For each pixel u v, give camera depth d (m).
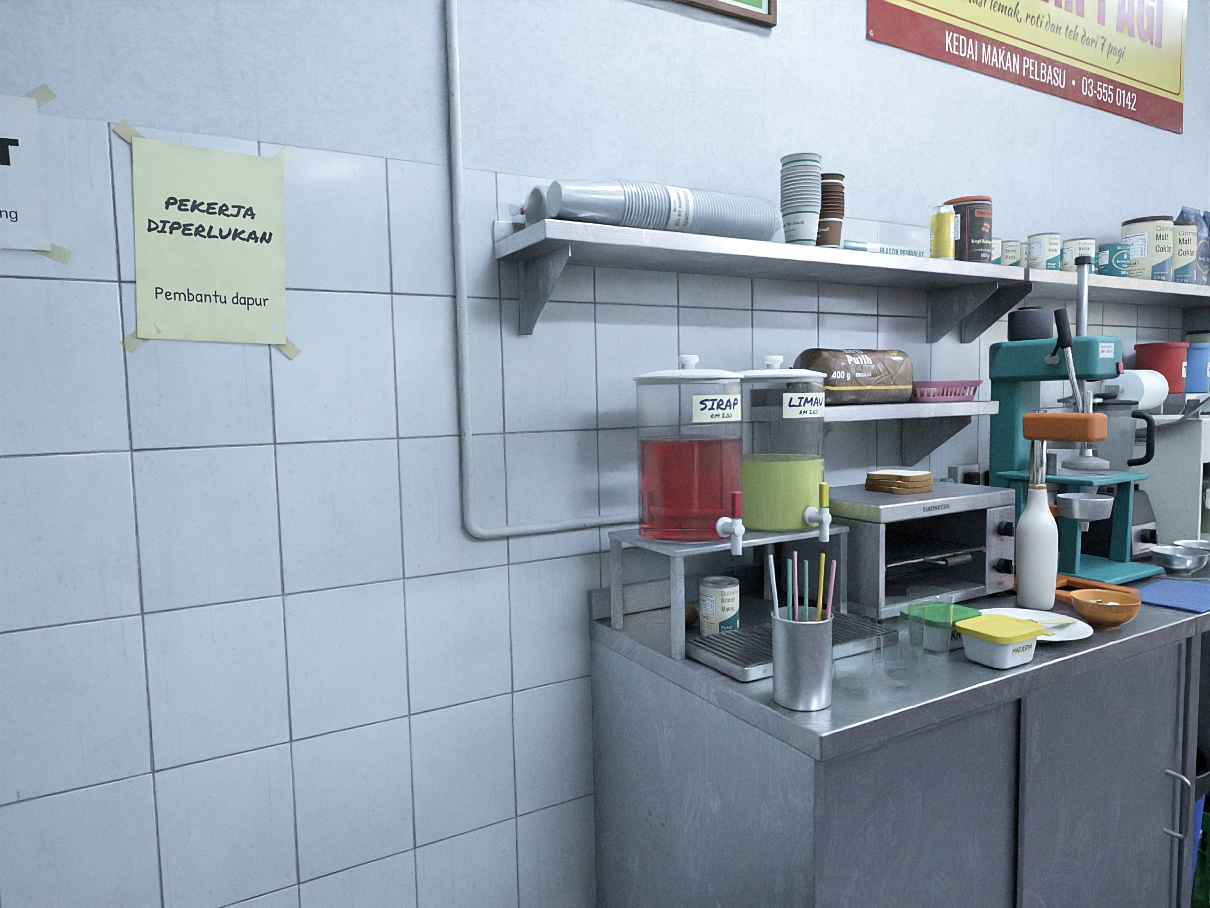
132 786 1.214
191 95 1.199
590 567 1.595
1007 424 1.960
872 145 1.919
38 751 1.151
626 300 1.600
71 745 1.171
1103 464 1.598
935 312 2.039
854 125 1.885
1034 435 1.701
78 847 1.183
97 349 1.158
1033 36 2.202
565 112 1.509
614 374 1.597
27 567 1.132
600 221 1.360
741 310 1.749
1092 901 1.434
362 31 1.316
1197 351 2.434
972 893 1.283
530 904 1.572
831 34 1.832
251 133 1.243
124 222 1.166
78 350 1.147
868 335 1.951
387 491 1.382
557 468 1.545
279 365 1.283
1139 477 1.816
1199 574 1.852
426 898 1.463
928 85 2.005
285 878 1.335
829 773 1.102
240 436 1.260
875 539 1.483
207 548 1.246
